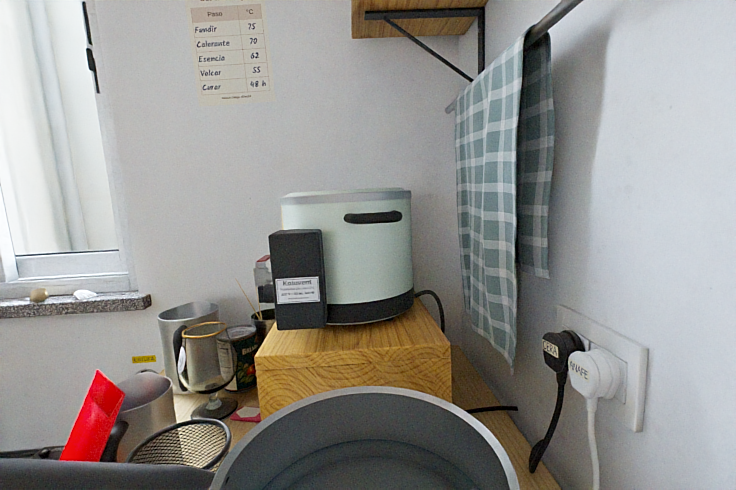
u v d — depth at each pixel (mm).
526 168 394
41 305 711
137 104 693
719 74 218
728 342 222
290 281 423
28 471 223
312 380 421
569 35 359
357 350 418
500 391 591
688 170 242
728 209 217
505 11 496
